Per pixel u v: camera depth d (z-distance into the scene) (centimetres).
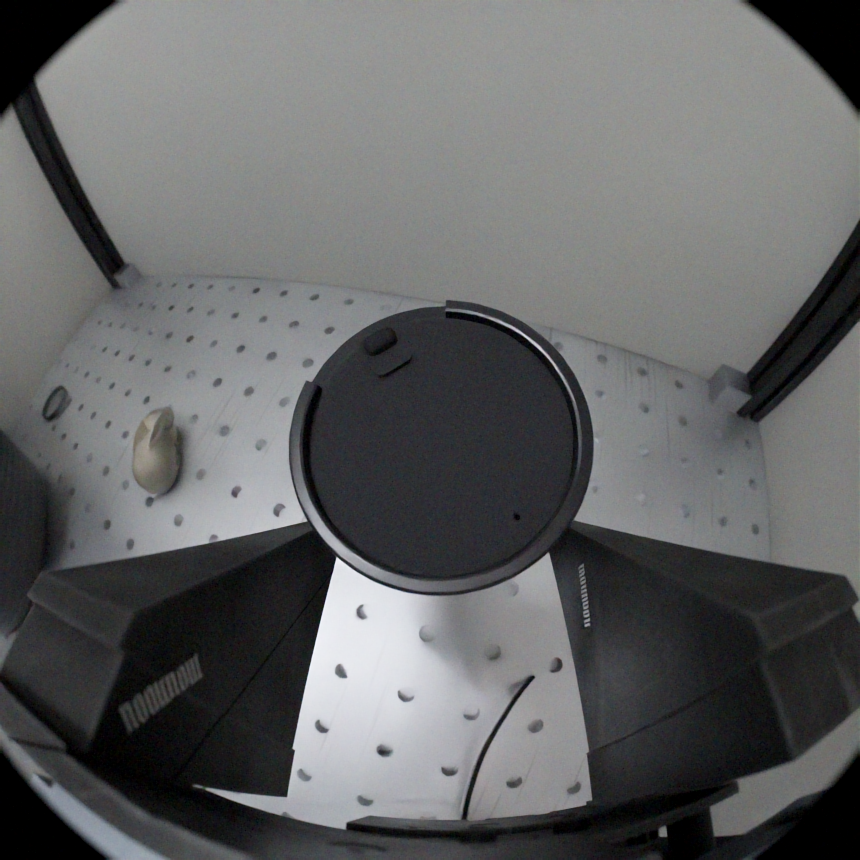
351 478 8.6
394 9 13.7
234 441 32.5
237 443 32.4
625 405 33.4
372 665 23.0
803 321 21.3
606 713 5.7
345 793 17.5
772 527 25.4
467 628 24.3
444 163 25.7
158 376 37.4
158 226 39.2
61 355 42.4
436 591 7.4
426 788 17.9
